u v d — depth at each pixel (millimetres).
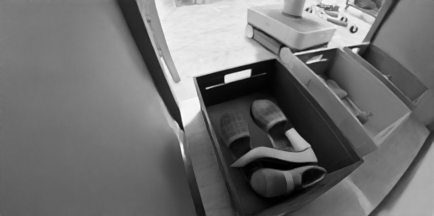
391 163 340
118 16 226
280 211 216
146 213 150
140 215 137
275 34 947
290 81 417
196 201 508
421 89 369
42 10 65
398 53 486
